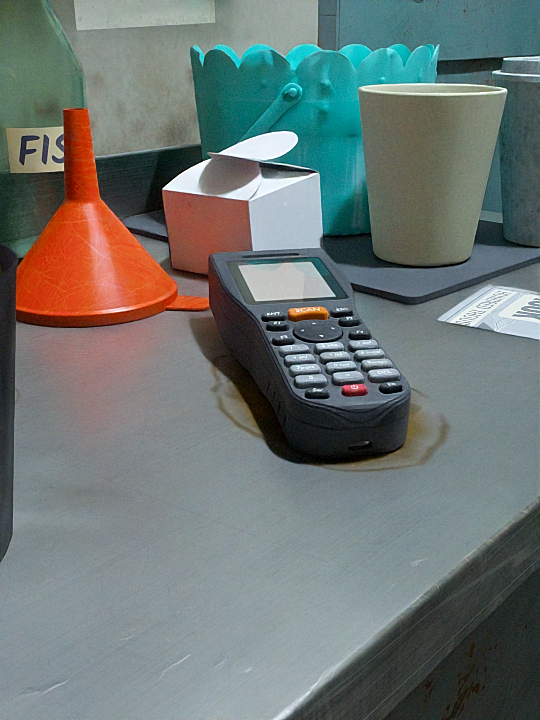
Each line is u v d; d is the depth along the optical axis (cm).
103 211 48.5
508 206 61.4
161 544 27.1
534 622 36.2
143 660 22.2
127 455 32.7
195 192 53.7
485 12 122.6
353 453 32.2
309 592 24.8
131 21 70.0
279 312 38.1
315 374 32.9
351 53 75.3
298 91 58.8
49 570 25.8
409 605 24.3
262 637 23.0
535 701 38.8
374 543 27.1
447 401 37.3
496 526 28.0
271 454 32.7
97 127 70.4
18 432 34.5
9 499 26.3
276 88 59.5
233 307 40.1
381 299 51.1
